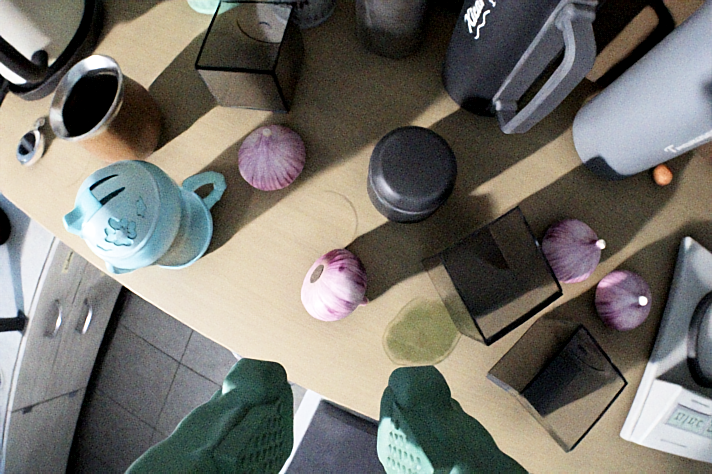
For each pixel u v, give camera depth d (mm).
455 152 355
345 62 368
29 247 758
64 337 889
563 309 333
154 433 1129
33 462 806
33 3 266
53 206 342
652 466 305
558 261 306
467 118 361
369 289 334
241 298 331
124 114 277
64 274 824
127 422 1131
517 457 310
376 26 321
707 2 159
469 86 316
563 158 356
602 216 348
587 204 349
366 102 362
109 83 303
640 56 297
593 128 315
